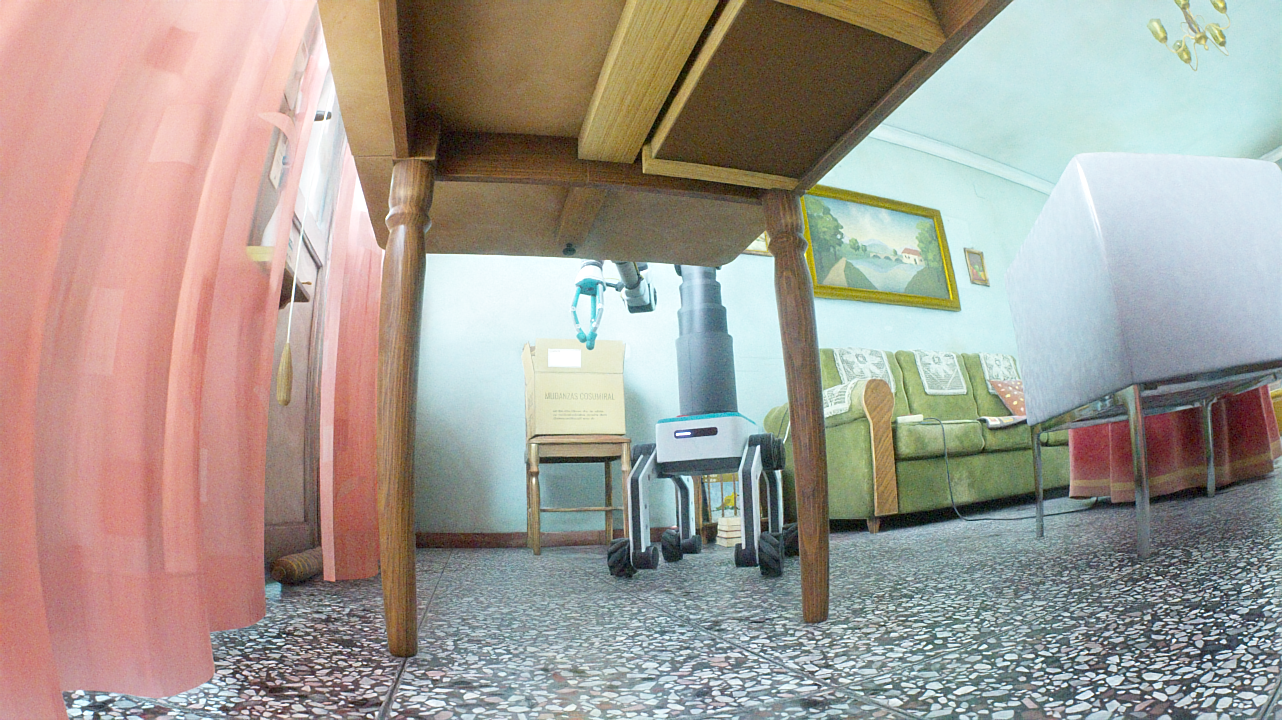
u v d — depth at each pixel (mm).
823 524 806
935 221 3714
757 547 1345
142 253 376
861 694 454
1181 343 678
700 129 759
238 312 644
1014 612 616
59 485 300
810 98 681
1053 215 970
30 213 183
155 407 374
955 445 2307
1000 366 3186
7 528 165
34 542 198
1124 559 723
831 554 1662
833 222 3482
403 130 700
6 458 172
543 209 1114
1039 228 1068
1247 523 594
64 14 164
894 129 3749
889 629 675
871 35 552
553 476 2801
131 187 376
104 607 309
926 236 3672
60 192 215
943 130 3703
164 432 382
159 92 394
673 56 648
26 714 135
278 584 1151
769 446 1473
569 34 654
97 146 332
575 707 492
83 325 336
